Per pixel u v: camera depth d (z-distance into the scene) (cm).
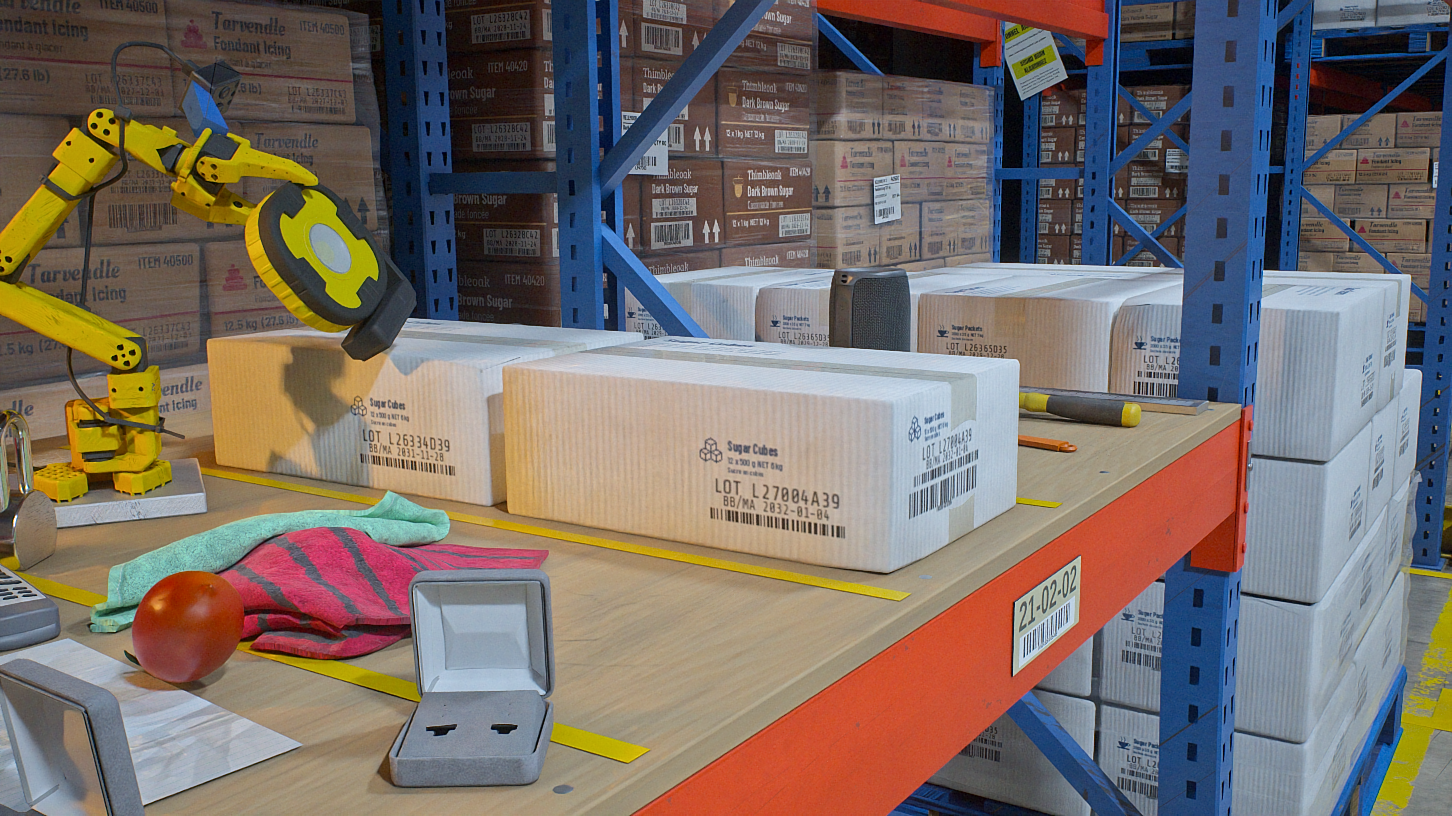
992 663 99.6
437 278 235.5
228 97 116.1
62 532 107.8
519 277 256.2
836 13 349.0
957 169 402.0
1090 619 118.4
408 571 84.1
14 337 168.5
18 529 96.2
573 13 207.2
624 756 64.9
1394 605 254.1
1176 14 703.2
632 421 103.1
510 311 258.6
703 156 293.5
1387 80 833.2
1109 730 200.4
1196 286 161.4
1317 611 182.3
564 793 61.2
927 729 90.6
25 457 99.3
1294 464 179.9
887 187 360.5
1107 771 201.5
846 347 120.1
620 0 263.5
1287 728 185.4
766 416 96.4
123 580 84.2
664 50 277.4
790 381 99.9
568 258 215.1
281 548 84.9
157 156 108.7
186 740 67.0
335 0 272.3
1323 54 667.7
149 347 184.0
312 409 123.7
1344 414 183.3
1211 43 156.4
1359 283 214.2
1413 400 250.9
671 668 76.6
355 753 65.8
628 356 114.7
